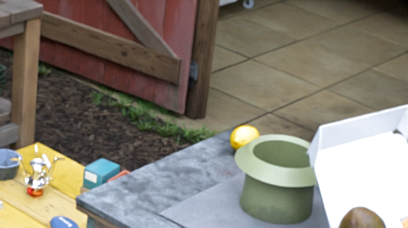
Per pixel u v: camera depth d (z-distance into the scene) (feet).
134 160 12.015
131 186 6.364
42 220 7.449
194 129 12.870
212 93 13.917
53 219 7.343
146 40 12.871
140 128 12.664
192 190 6.385
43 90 13.515
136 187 6.358
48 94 13.432
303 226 6.082
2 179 7.891
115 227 6.039
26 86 8.421
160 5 12.658
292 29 16.496
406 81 15.007
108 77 13.517
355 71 15.128
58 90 13.561
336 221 5.610
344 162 5.726
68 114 12.961
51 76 13.946
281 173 5.909
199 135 12.472
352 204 5.694
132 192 6.299
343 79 14.821
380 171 5.853
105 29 13.293
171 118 13.096
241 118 13.286
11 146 8.731
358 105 14.016
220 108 13.504
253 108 13.601
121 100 13.277
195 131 12.653
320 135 5.461
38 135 12.374
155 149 12.294
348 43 16.177
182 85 12.845
